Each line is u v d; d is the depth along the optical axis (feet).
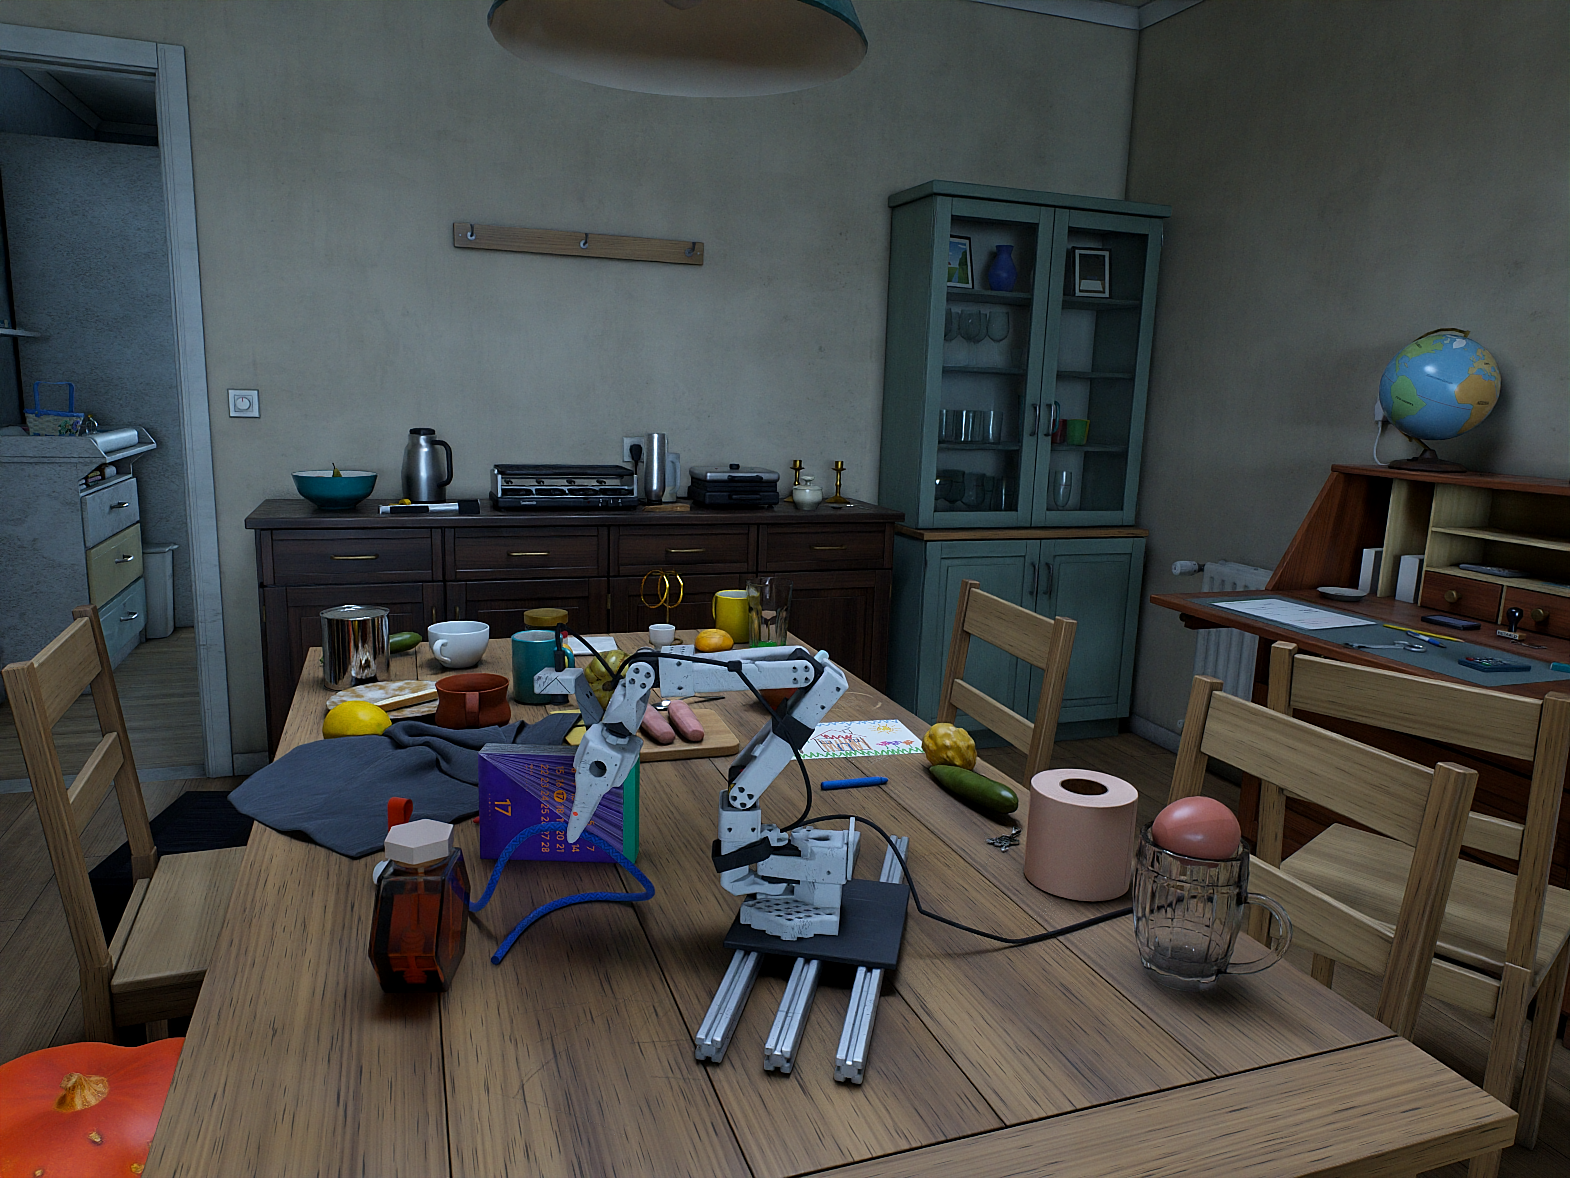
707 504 10.847
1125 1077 2.576
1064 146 12.707
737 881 3.093
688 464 11.871
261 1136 2.278
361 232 10.331
